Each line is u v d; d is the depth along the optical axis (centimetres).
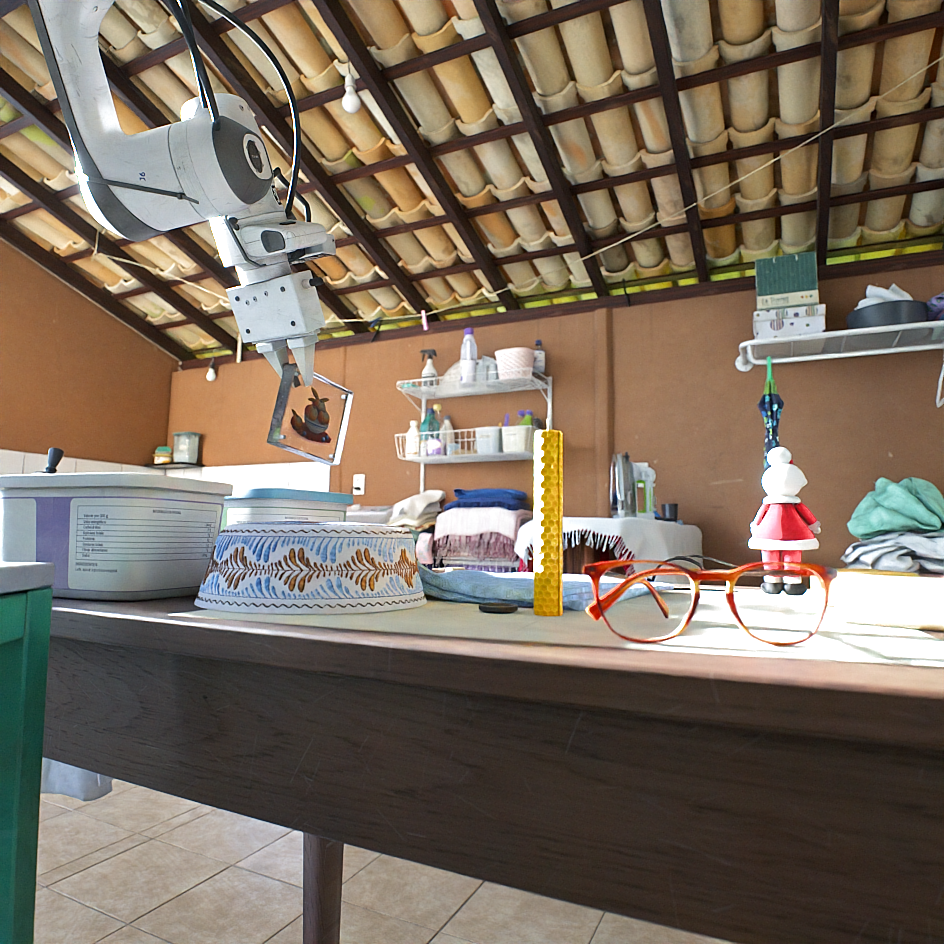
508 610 47.9
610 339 331.1
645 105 248.0
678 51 228.1
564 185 282.6
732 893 29.6
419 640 35.2
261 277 76.2
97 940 128.2
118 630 43.9
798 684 25.9
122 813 189.0
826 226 276.0
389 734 38.4
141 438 449.9
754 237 303.0
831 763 28.5
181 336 468.3
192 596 57.6
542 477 47.7
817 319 269.4
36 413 384.7
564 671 30.2
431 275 360.3
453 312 390.0
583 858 32.7
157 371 463.5
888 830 27.2
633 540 193.4
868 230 289.5
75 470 405.1
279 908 142.3
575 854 32.9
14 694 39.4
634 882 31.5
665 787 31.4
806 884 28.4
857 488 276.9
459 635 37.0
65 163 321.3
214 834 177.6
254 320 80.4
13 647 39.7
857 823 27.8
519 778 34.7
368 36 246.5
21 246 373.5
